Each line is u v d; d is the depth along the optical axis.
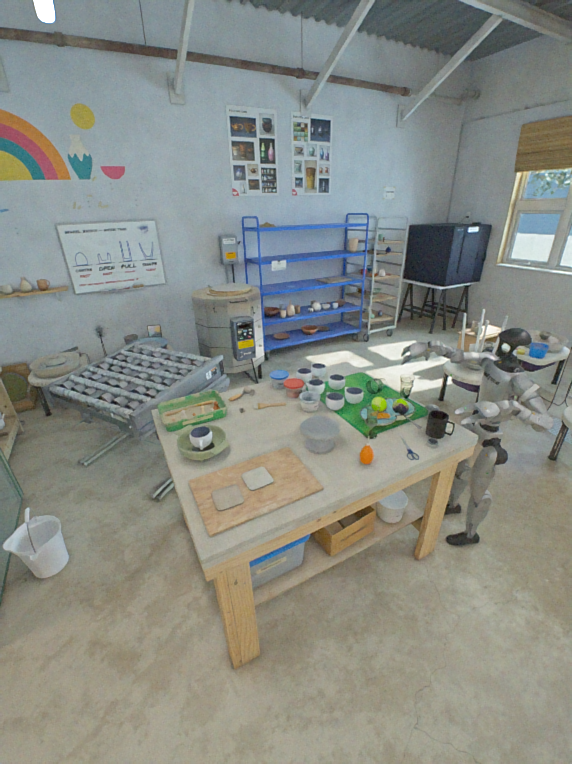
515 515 2.235
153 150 3.556
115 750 1.269
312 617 1.707
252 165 4.063
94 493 2.513
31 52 2.852
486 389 1.733
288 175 4.311
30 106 2.988
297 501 1.280
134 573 1.939
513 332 1.571
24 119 3.004
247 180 4.105
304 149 4.268
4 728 1.322
